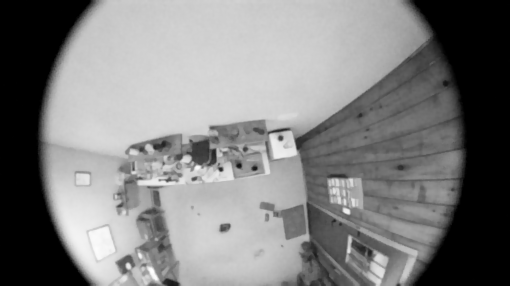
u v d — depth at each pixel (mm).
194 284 1396
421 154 217
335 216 1137
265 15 205
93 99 208
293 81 549
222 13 184
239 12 190
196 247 1768
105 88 217
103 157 933
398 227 280
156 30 160
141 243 1134
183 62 319
